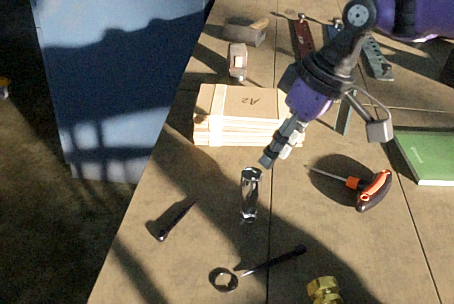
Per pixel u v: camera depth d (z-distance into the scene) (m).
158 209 0.652
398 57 1.162
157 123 1.733
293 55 1.142
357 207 0.645
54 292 1.461
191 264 0.570
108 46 1.563
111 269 0.559
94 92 1.680
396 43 1.245
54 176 1.949
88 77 1.645
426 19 0.411
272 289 0.543
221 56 1.118
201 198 0.675
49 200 1.822
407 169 0.757
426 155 0.773
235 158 0.764
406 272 0.573
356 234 0.625
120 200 1.839
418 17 0.418
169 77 1.609
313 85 0.496
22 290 1.463
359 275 0.566
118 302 0.520
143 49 1.556
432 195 0.703
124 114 1.724
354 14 0.457
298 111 0.520
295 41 1.224
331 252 0.596
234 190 0.694
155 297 0.528
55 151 2.101
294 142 0.596
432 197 0.699
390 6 0.440
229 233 0.618
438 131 0.864
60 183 1.912
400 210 0.671
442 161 0.760
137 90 1.655
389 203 0.683
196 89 0.966
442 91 1.009
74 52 1.591
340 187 0.710
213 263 0.573
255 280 0.554
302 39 1.221
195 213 0.648
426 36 0.433
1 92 2.427
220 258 0.580
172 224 0.617
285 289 0.544
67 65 1.625
